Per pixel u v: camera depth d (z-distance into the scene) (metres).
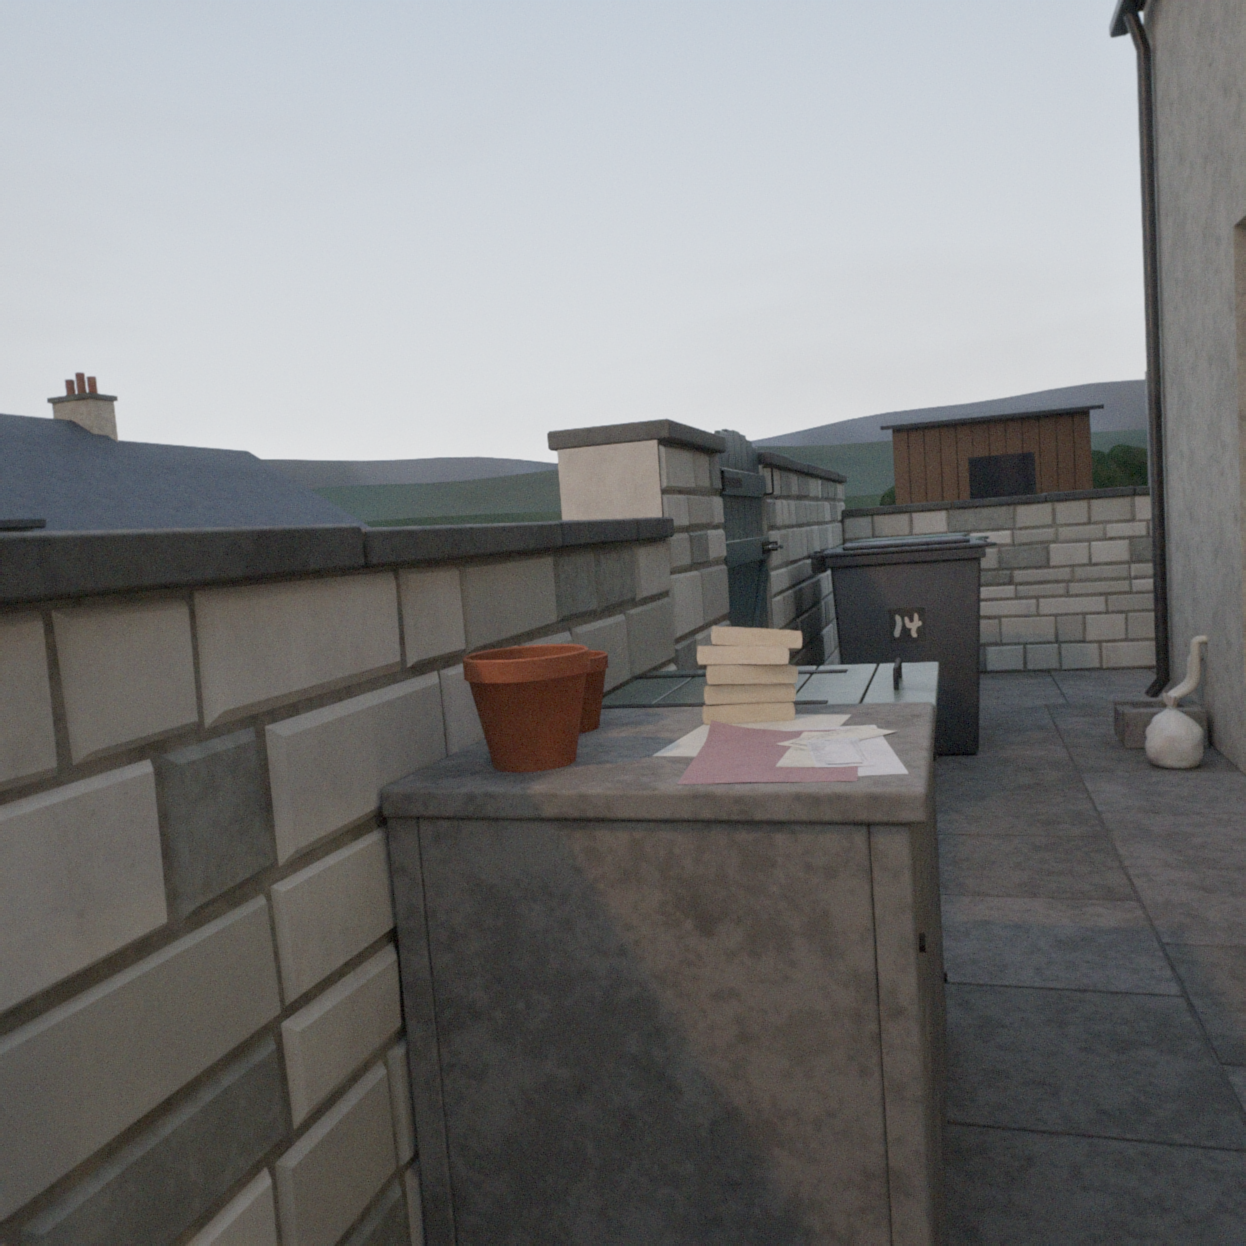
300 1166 1.163
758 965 1.225
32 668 0.858
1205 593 4.627
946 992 2.451
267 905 1.150
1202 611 4.699
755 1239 1.262
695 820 1.223
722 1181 1.267
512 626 1.788
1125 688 6.145
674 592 2.832
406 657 1.464
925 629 4.719
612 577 2.325
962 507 7.008
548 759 1.372
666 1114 1.280
